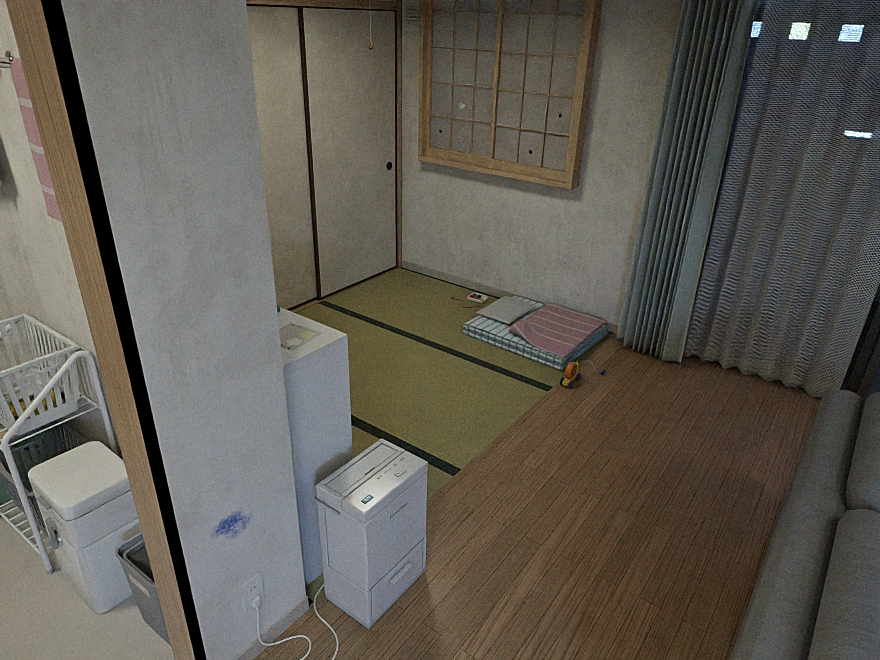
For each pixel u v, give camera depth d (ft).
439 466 8.927
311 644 6.356
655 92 10.818
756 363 11.304
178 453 4.727
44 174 5.247
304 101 11.966
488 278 14.400
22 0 3.279
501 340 12.081
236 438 5.167
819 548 4.696
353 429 9.649
